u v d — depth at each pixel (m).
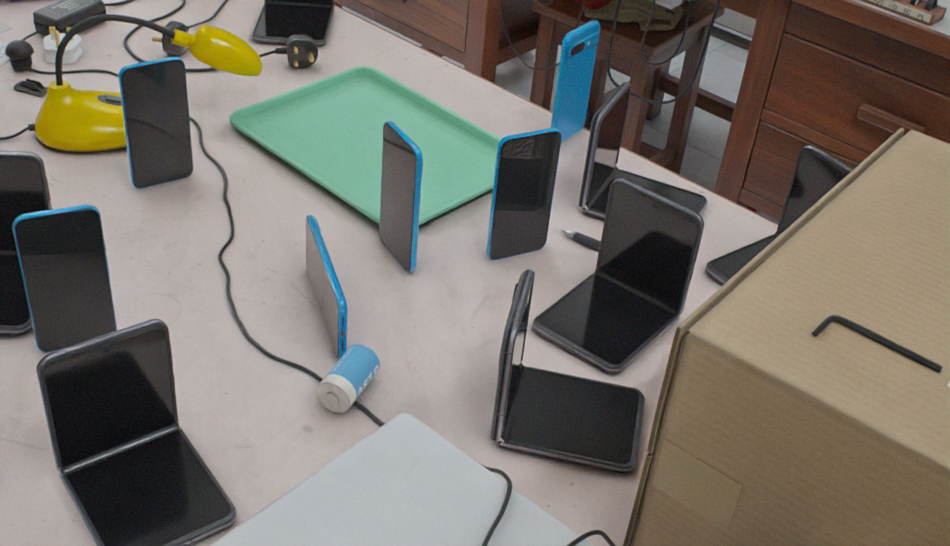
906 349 0.730
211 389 1.008
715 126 3.293
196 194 1.256
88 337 1.039
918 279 0.801
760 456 0.742
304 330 1.082
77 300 1.011
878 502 0.695
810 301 0.772
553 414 1.000
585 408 1.009
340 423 0.985
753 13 2.016
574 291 1.147
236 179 1.287
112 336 0.865
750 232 1.275
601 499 0.936
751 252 1.226
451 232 1.233
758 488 0.755
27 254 0.963
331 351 1.061
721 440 0.758
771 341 0.734
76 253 0.982
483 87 1.511
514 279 1.172
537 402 1.011
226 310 1.098
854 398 0.695
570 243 1.232
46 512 0.884
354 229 1.224
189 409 0.986
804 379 0.706
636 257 1.133
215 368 1.030
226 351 1.050
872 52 1.890
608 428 0.991
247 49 1.337
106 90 1.431
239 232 1.204
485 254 1.204
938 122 1.856
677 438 0.784
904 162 0.937
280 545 0.799
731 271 1.195
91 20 1.263
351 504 0.834
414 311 1.118
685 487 0.800
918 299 0.782
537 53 2.572
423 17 2.612
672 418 0.779
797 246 0.825
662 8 2.470
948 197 0.896
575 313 1.118
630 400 1.022
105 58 1.500
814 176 1.190
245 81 1.477
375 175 1.311
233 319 1.088
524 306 0.934
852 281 0.794
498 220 1.164
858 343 0.738
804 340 0.737
